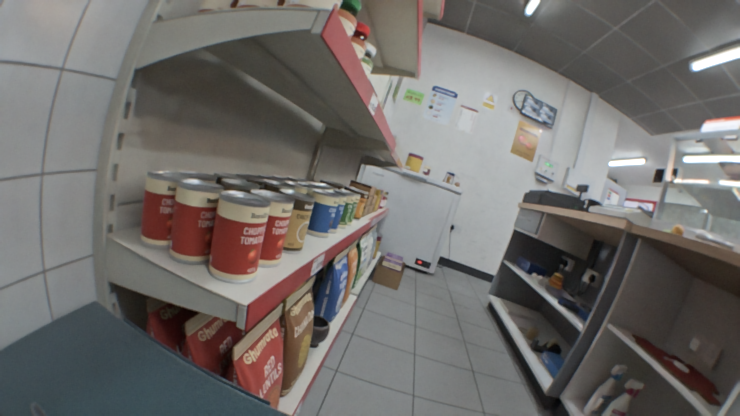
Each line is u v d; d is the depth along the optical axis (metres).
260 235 0.361
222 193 0.339
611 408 0.813
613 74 1.942
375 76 1.590
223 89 0.495
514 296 2.337
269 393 0.472
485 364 1.406
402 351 1.302
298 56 0.376
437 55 2.672
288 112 0.829
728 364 0.532
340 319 1.111
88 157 0.259
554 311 2.115
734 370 0.491
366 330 1.383
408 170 2.461
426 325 1.651
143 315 0.479
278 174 0.949
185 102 0.407
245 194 0.378
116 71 0.236
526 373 1.416
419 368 1.209
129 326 0.306
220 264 0.339
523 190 2.995
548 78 2.588
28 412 0.101
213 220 0.361
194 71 0.386
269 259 0.435
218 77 0.459
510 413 1.051
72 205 0.257
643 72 1.592
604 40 1.544
